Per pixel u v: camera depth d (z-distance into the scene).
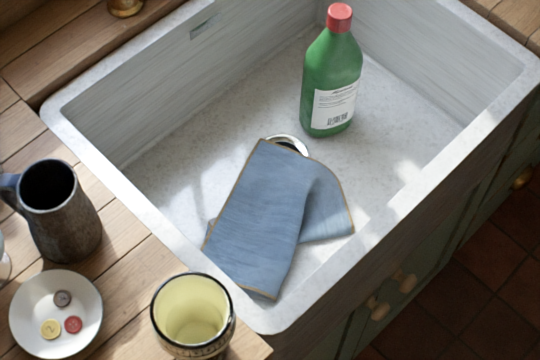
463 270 1.846
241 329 0.812
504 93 1.012
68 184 0.829
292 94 1.278
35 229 0.795
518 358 1.725
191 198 1.170
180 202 1.166
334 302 0.941
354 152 1.219
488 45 1.078
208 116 1.251
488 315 1.783
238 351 0.799
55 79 0.988
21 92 0.975
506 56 1.064
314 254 1.124
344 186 1.186
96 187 0.901
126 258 0.853
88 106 1.032
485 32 1.071
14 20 1.035
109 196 0.895
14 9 1.020
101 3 1.061
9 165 0.915
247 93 1.278
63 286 0.819
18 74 0.991
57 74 0.991
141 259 0.853
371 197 1.177
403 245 1.045
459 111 1.228
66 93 0.999
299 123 1.247
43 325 0.797
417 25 1.172
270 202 1.156
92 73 1.017
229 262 1.104
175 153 1.213
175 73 1.142
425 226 1.081
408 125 1.250
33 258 0.850
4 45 1.019
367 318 1.365
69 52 1.011
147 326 0.811
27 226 0.871
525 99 1.029
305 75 1.127
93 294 0.806
